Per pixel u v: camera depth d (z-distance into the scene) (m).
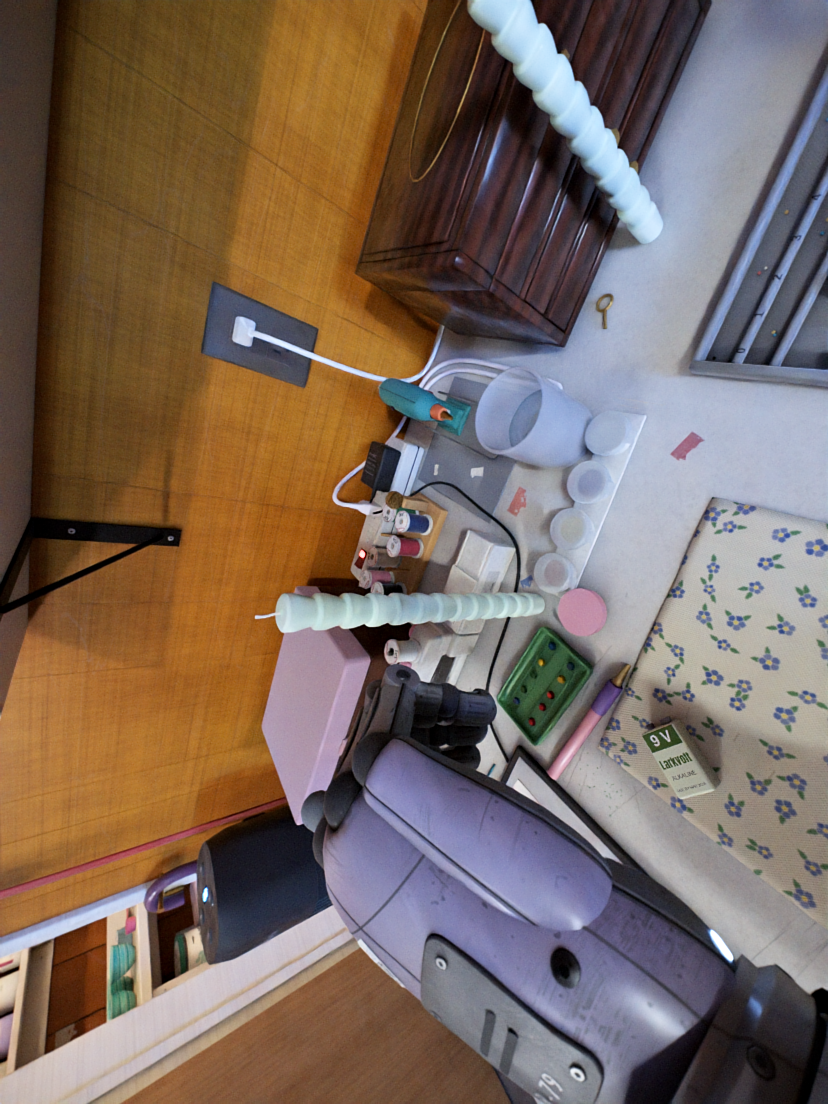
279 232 0.404
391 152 0.347
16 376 0.281
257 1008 1.201
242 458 0.479
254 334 0.382
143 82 0.310
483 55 0.261
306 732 0.473
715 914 0.259
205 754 0.640
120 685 0.513
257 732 0.684
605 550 0.335
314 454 0.528
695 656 0.278
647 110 0.301
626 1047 0.071
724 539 0.270
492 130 0.253
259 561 0.549
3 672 0.323
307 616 0.222
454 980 0.087
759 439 0.260
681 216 0.305
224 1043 1.089
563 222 0.306
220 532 0.502
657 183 0.321
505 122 0.249
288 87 0.360
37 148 0.268
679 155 0.309
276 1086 1.050
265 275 0.413
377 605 0.252
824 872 0.221
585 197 0.307
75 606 0.444
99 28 0.287
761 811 0.244
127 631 0.489
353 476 0.576
